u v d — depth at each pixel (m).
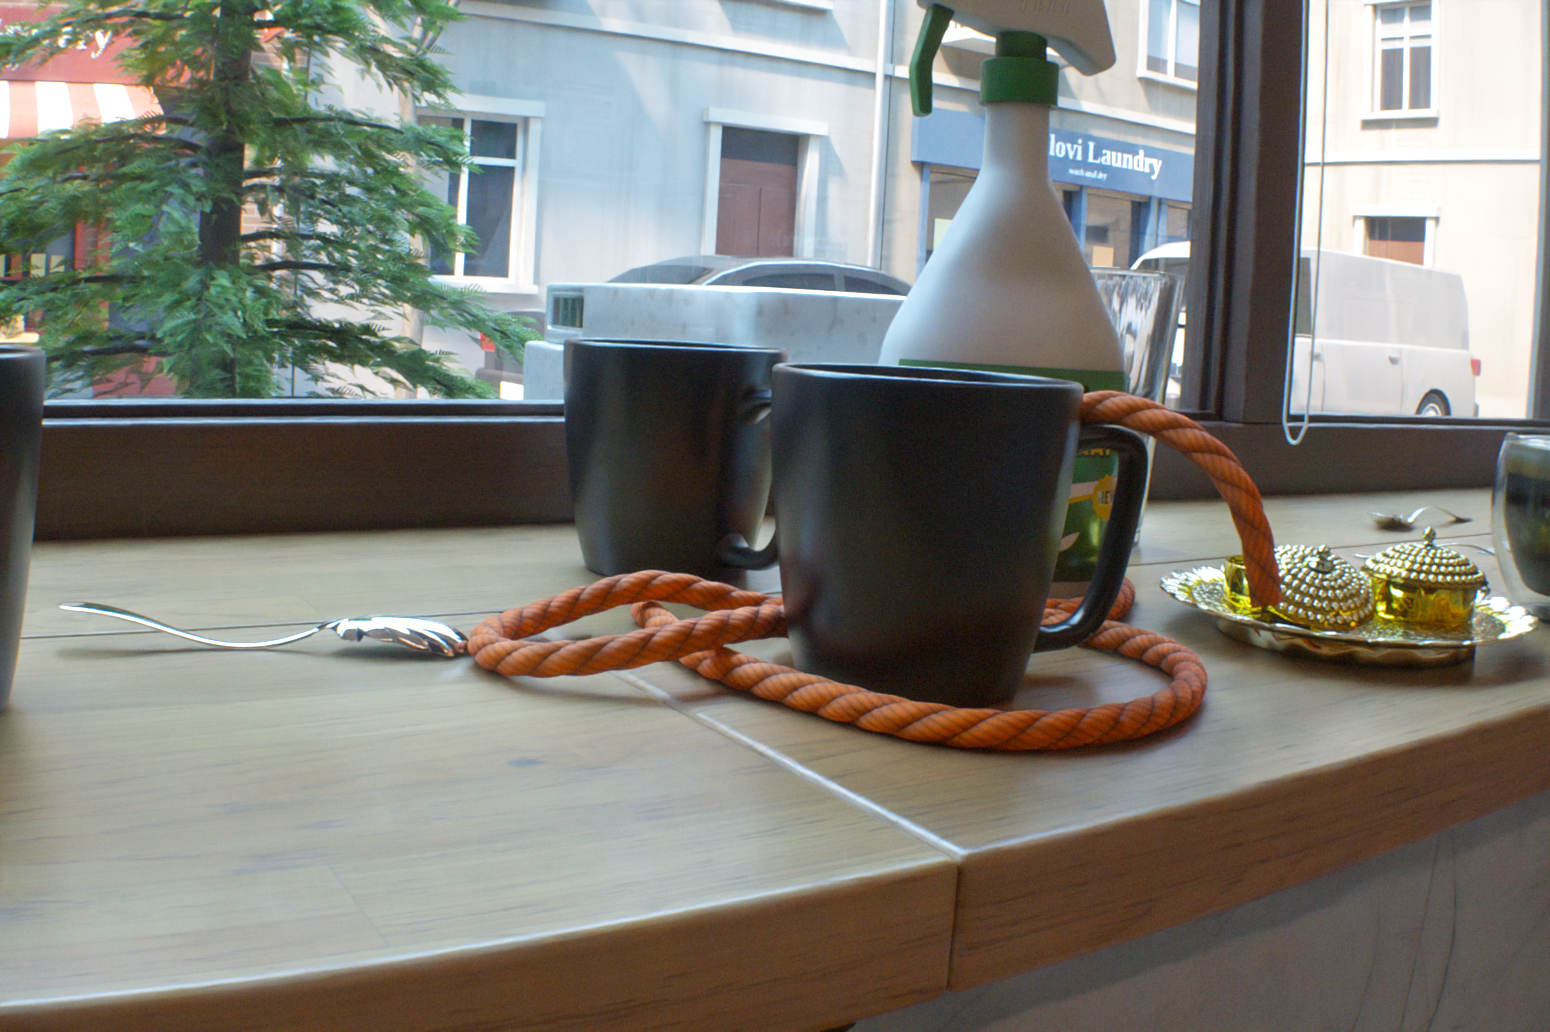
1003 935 0.322
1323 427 1.094
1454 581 0.528
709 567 0.606
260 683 0.413
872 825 0.330
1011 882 0.321
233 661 0.435
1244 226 1.031
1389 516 0.972
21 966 0.221
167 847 0.283
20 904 0.245
